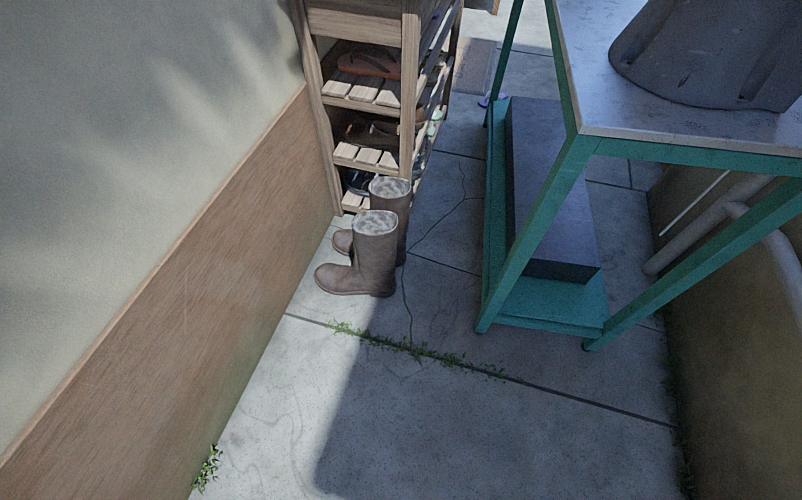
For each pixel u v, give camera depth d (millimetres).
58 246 458
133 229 558
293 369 1057
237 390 982
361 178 1315
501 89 1910
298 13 797
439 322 1147
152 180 570
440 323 1145
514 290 1045
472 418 984
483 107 1809
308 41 843
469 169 1554
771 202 547
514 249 747
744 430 791
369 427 970
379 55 1055
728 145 465
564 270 1014
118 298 562
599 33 622
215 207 713
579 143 499
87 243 493
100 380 553
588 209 1093
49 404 486
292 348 1093
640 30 518
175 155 602
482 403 1007
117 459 625
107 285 538
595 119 481
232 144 734
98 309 533
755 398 784
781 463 697
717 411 873
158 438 716
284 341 1106
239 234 814
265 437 954
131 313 579
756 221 568
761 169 487
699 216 1032
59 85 417
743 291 885
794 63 453
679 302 1111
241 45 690
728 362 877
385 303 1184
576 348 1101
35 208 423
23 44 376
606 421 982
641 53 534
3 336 423
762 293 831
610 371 1061
